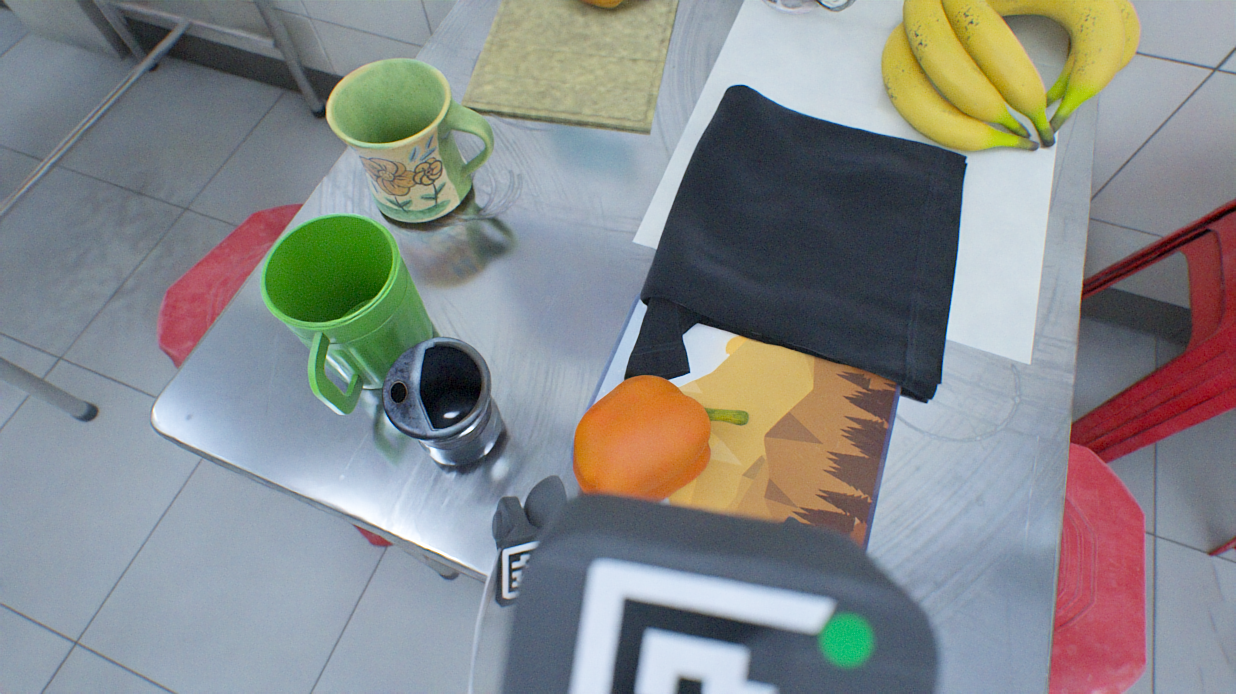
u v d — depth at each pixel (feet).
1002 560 1.357
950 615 1.312
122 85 4.658
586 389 1.560
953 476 1.441
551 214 1.804
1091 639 2.168
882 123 1.924
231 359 1.622
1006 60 1.718
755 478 1.441
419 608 3.638
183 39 5.513
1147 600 3.560
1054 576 1.341
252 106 5.489
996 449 1.466
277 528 3.863
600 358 1.597
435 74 1.629
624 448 1.233
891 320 1.598
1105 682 2.107
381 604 3.653
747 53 2.076
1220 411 2.747
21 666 3.554
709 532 0.301
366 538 3.708
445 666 3.500
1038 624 1.300
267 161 5.201
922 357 1.551
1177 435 3.981
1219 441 3.956
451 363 1.385
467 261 1.739
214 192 5.067
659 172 1.862
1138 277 3.942
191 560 3.791
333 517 3.884
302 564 3.764
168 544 3.837
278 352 1.628
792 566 0.272
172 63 5.763
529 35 2.124
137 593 3.714
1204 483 3.843
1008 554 1.362
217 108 5.489
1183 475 3.868
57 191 5.114
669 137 1.923
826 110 1.954
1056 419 1.495
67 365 4.403
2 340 4.504
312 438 1.521
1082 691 2.097
